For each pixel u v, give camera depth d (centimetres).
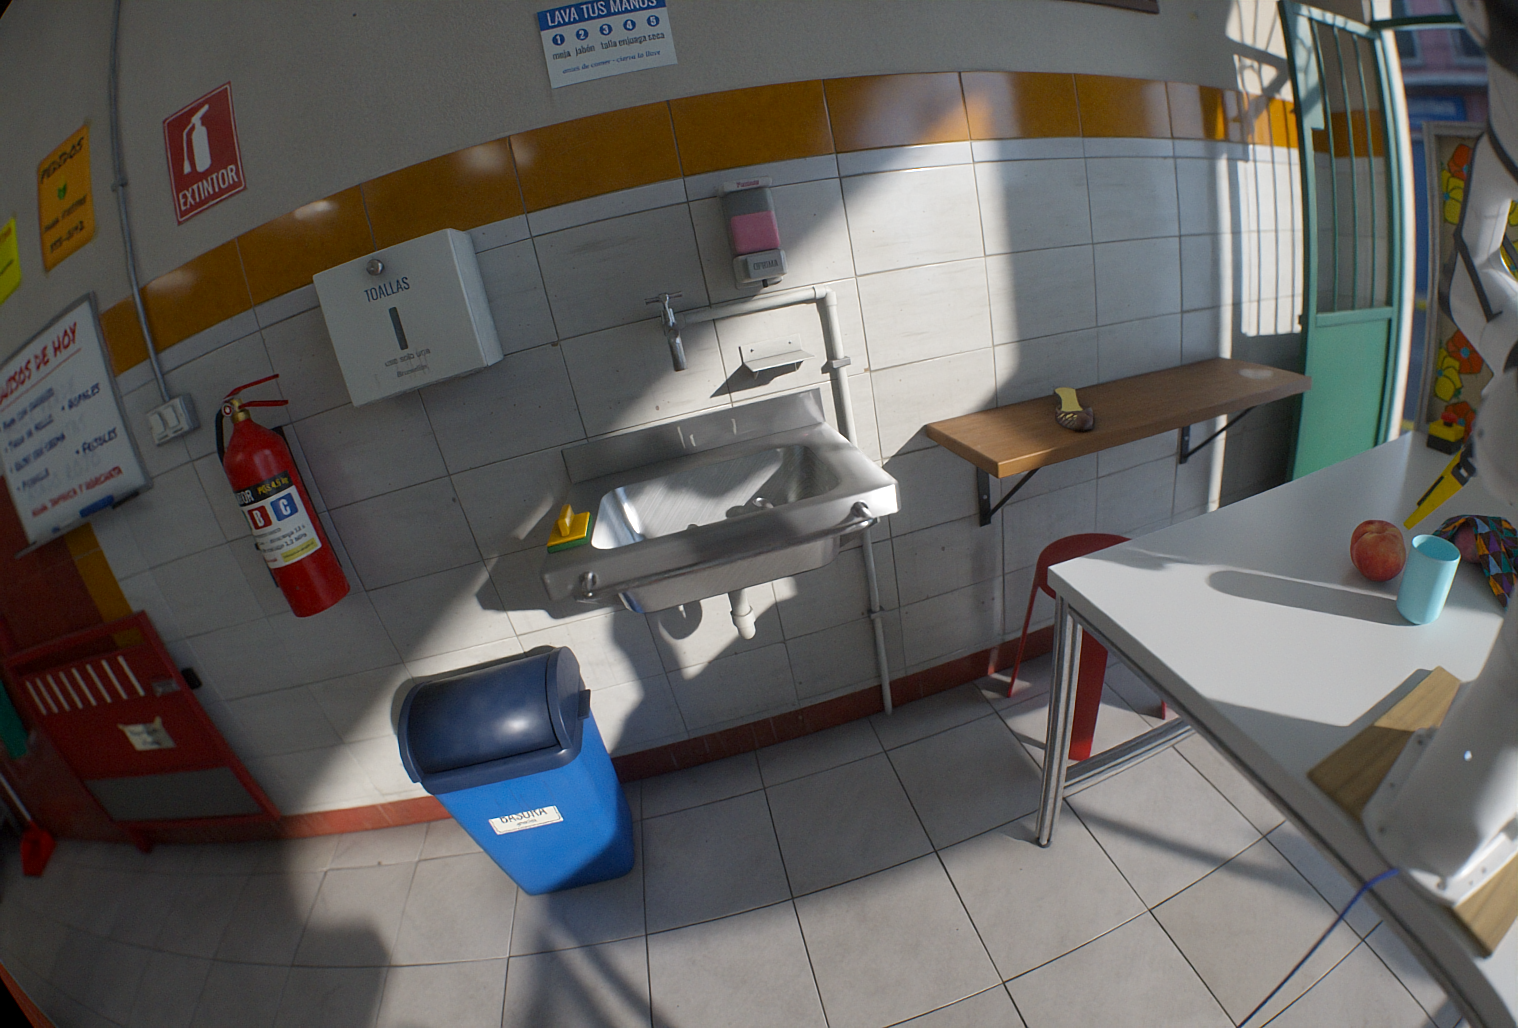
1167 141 117.6
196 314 86.8
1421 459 85.3
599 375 111.7
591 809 109.8
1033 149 112.8
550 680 105.3
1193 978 73.4
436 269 86.6
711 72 96.4
